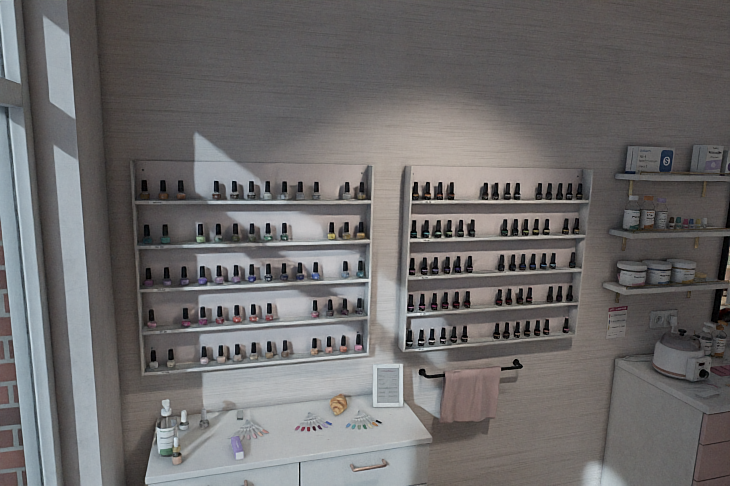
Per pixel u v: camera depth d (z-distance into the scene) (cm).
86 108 140.2
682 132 225.9
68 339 137.1
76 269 134.6
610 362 238.0
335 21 175.6
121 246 169.2
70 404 140.3
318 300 191.5
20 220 124.1
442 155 195.7
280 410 190.1
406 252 193.1
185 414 174.8
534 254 210.7
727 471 203.1
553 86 203.8
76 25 131.9
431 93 190.0
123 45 159.0
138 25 159.1
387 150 189.1
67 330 136.7
